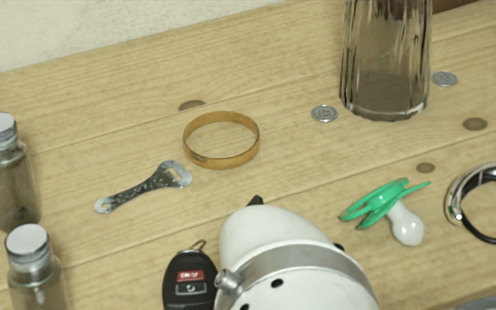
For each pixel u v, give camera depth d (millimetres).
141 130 797
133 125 806
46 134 800
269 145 771
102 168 757
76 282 655
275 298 384
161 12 926
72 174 753
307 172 740
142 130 797
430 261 656
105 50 909
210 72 867
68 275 661
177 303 616
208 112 795
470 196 709
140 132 795
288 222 456
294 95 830
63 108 831
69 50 907
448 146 760
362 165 745
